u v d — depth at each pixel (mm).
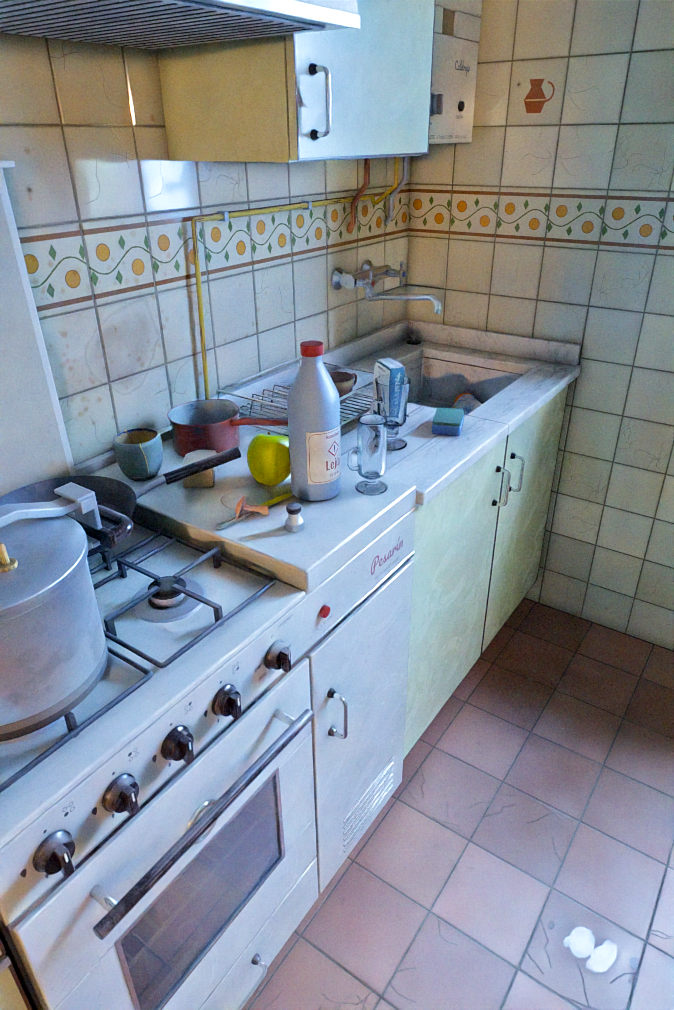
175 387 1479
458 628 1749
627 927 1408
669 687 2017
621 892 1473
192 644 905
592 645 2187
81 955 815
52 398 1201
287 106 1115
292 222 1649
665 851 1557
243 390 1635
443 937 1395
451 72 1643
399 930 1408
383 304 2105
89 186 1185
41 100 1077
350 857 1551
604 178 1735
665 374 1839
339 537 1102
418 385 2184
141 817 840
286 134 1133
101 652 814
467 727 1889
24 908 721
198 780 921
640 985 1312
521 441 1762
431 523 1403
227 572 1078
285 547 1077
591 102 1684
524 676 2066
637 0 1552
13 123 1053
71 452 1303
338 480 1219
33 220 1119
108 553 1073
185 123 1246
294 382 1136
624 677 2056
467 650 1870
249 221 1531
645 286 1781
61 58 1085
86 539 774
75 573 730
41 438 1202
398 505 1221
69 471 1267
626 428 1960
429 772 1756
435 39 1548
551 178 1808
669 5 1522
